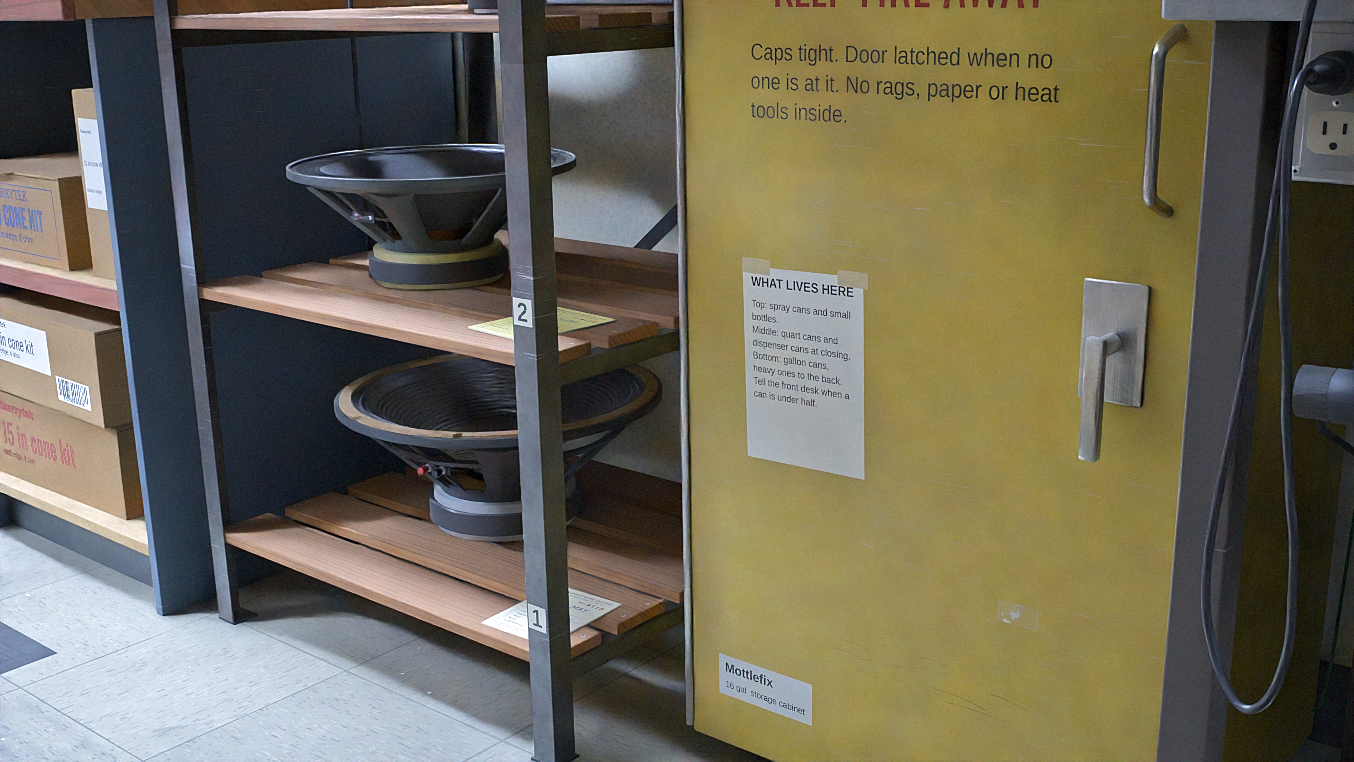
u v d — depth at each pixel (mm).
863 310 1459
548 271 1582
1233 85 1000
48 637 2095
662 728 1816
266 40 2025
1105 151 1263
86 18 1902
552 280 1589
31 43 2433
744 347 1568
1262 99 990
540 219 1560
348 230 2307
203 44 1951
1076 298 1310
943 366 1414
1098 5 1238
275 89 2163
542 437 1616
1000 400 1382
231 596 2120
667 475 2364
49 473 2361
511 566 1963
